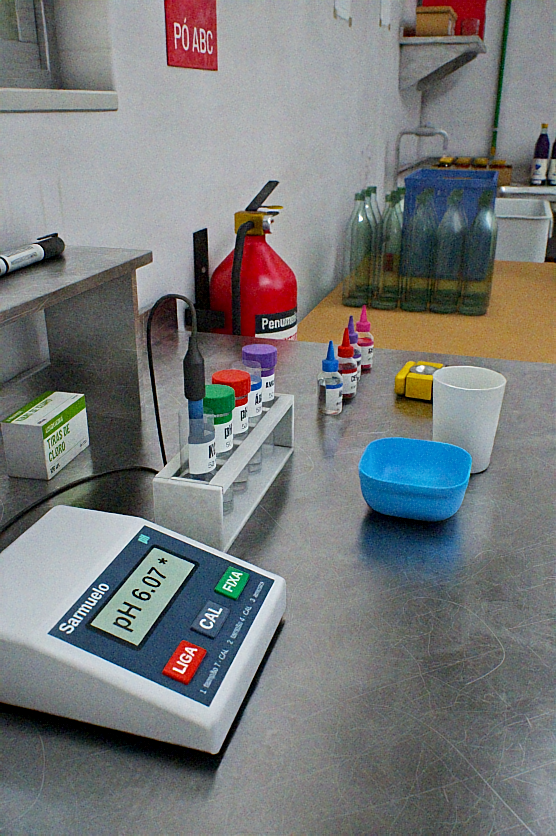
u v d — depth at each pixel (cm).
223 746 44.7
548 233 287.1
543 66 385.7
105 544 53.5
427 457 74.5
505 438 85.9
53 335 89.3
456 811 40.7
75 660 43.8
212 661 46.3
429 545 65.1
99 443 84.2
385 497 67.0
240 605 51.4
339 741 45.1
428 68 325.0
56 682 44.6
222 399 63.7
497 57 390.0
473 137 406.8
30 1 96.8
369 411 93.2
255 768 43.3
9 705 47.7
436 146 413.7
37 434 74.0
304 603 57.5
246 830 39.6
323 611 56.6
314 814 40.5
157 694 43.1
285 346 117.9
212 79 132.5
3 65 93.1
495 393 73.9
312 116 198.8
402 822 40.1
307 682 49.7
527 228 268.9
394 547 64.8
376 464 74.7
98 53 100.4
